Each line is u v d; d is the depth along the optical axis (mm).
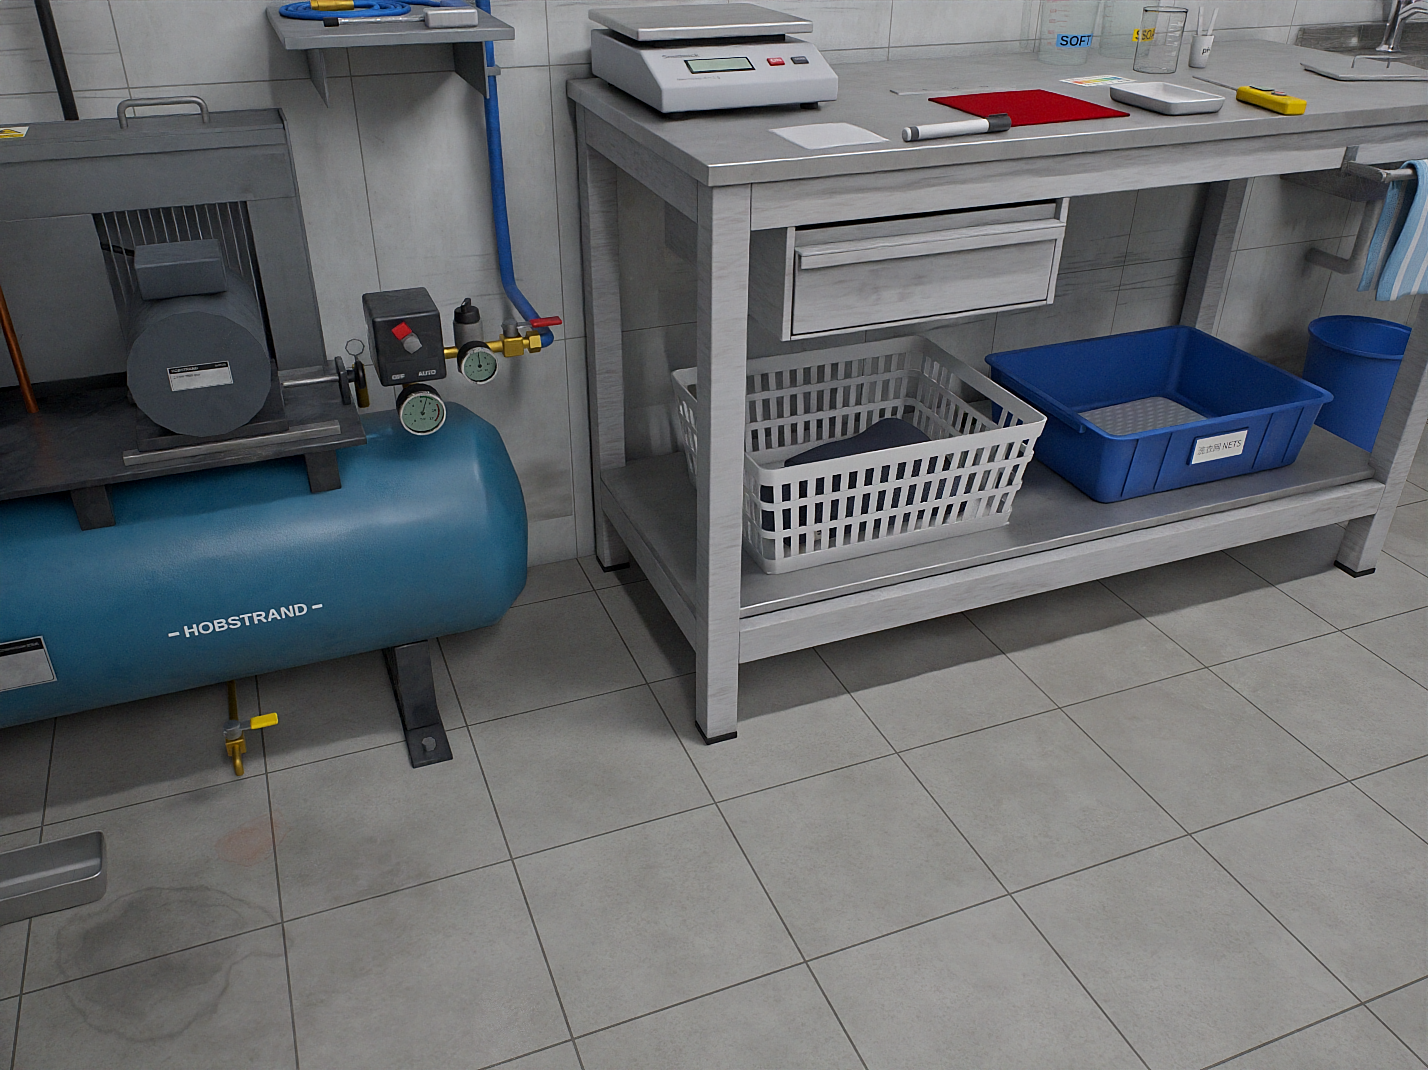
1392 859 1615
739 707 1887
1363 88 1822
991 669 1980
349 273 1857
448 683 1934
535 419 2100
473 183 1862
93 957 1455
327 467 1564
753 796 1711
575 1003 1404
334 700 1893
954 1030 1376
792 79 1591
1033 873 1587
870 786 1731
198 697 1897
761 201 1407
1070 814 1685
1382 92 1793
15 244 1510
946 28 2037
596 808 1687
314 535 1563
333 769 1753
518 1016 1387
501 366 2028
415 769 1754
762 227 1424
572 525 2236
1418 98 1752
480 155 1846
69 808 1678
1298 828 1665
